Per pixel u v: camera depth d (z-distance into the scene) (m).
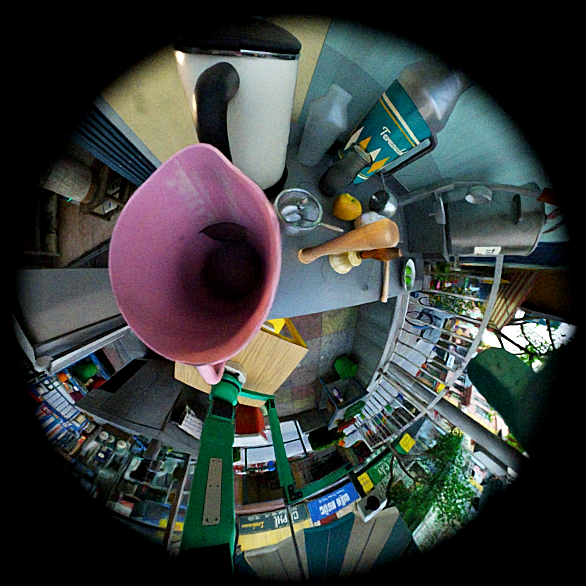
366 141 0.080
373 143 0.076
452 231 0.158
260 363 0.465
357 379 1.290
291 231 0.181
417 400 0.453
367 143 0.082
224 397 0.275
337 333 1.284
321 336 1.224
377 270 0.316
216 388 0.283
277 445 0.208
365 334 1.208
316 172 0.196
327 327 1.219
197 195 0.051
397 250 0.119
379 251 0.147
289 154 0.164
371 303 1.102
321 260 0.256
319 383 1.445
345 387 1.459
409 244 0.350
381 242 0.067
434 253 0.355
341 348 1.371
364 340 1.222
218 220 0.101
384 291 0.323
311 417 1.466
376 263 0.309
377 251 0.151
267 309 0.052
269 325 0.804
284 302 0.253
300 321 1.111
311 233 0.235
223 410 0.220
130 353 0.543
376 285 0.327
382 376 0.922
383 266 0.322
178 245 0.076
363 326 1.242
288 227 0.170
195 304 0.108
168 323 0.059
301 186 0.200
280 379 0.518
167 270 0.071
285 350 0.483
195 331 0.076
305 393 1.429
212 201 0.068
